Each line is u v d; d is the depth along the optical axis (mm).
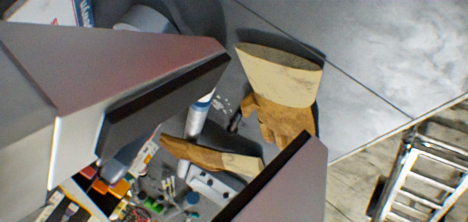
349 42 428
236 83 638
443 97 416
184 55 67
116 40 61
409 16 358
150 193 2179
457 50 359
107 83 54
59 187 1092
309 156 66
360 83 475
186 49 69
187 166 1118
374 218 1720
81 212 1734
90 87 52
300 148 67
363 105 505
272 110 584
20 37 51
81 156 60
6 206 50
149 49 63
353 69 460
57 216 1696
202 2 511
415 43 379
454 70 379
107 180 891
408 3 348
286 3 431
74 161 59
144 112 61
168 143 871
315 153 67
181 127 965
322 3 403
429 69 396
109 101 53
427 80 410
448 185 1895
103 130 57
